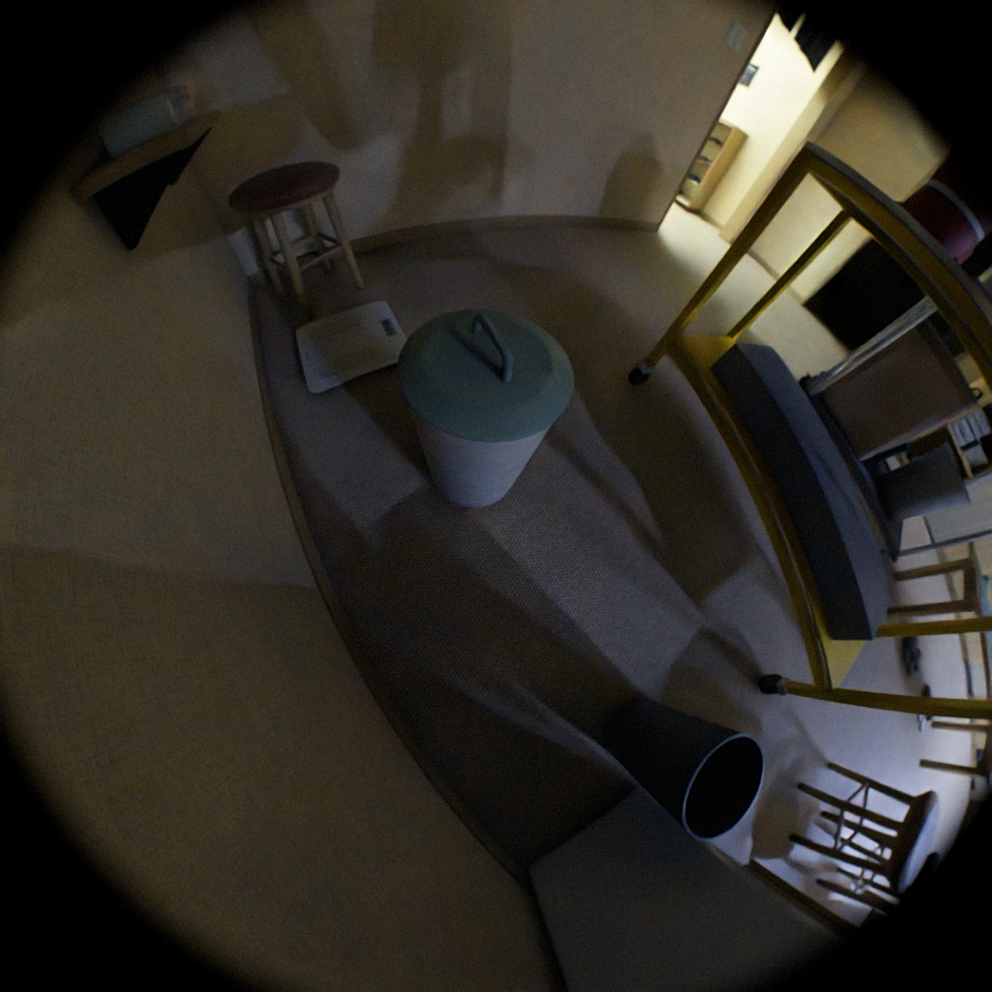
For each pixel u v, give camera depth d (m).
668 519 0.716
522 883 0.330
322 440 0.628
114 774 0.051
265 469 0.470
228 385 0.415
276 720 0.203
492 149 0.739
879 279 2.573
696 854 0.251
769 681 0.573
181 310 0.288
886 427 0.650
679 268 1.308
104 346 0.136
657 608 0.632
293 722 0.222
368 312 0.756
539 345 0.361
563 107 0.641
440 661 0.523
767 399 0.517
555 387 0.346
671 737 0.367
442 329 0.344
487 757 0.470
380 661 0.502
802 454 0.472
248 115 0.307
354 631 0.512
